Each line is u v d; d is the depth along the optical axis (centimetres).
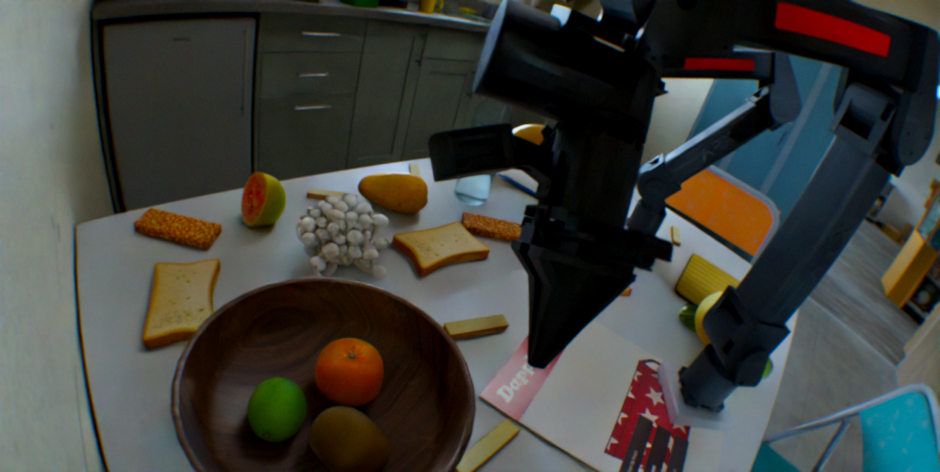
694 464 38.1
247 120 150.8
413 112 209.5
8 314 15.7
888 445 50.1
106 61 101.0
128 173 126.7
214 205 55.2
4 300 15.6
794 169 202.3
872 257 402.2
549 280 23.3
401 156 222.0
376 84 185.4
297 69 154.4
